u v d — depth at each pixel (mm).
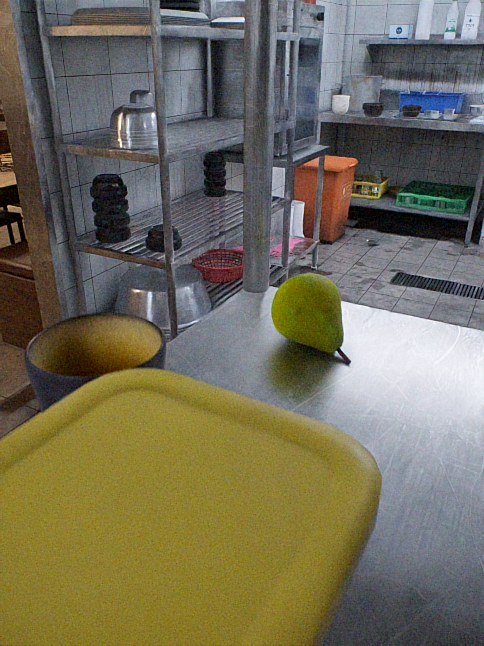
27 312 2454
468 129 3602
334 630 268
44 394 312
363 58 4377
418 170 4522
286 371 483
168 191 1837
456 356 508
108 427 240
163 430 238
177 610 162
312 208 3916
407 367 490
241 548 182
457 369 487
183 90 2631
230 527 190
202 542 184
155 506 199
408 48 4196
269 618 157
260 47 519
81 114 2091
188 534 187
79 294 2250
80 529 189
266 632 153
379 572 298
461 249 3909
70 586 169
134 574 173
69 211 2090
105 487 207
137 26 1634
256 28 513
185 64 2599
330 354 510
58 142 1972
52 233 2089
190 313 2263
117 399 259
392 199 4294
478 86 4076
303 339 499
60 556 179
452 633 267
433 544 315
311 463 220
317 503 200
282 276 3000
